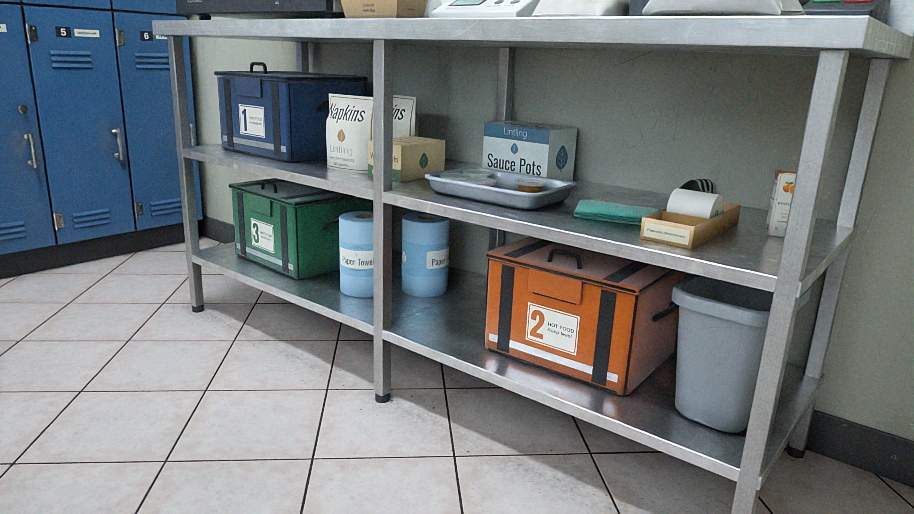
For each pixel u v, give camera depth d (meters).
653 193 1.565
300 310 2.185
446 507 1.257
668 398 1.291
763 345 1.006
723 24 0.917
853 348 1.397
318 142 1.844
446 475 1.353
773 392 1.008
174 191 2.752
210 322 2.061
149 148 2.630
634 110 1.594
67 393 1.609
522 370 1.384
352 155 1.680
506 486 1.326
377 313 1.559
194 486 1.287
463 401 1.647
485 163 1.669
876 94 1.226
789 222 0.943
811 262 1.051
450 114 1.955
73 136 2.400
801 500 1.316
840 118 1.323
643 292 1.245
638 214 1.251
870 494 1.342
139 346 1.877
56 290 2.275
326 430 1.498
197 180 2.823
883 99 1.243
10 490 1.253
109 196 2.548
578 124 1.697
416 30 1.267
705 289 1.274
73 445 1.402
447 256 1.788
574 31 1.061
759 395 1.023
